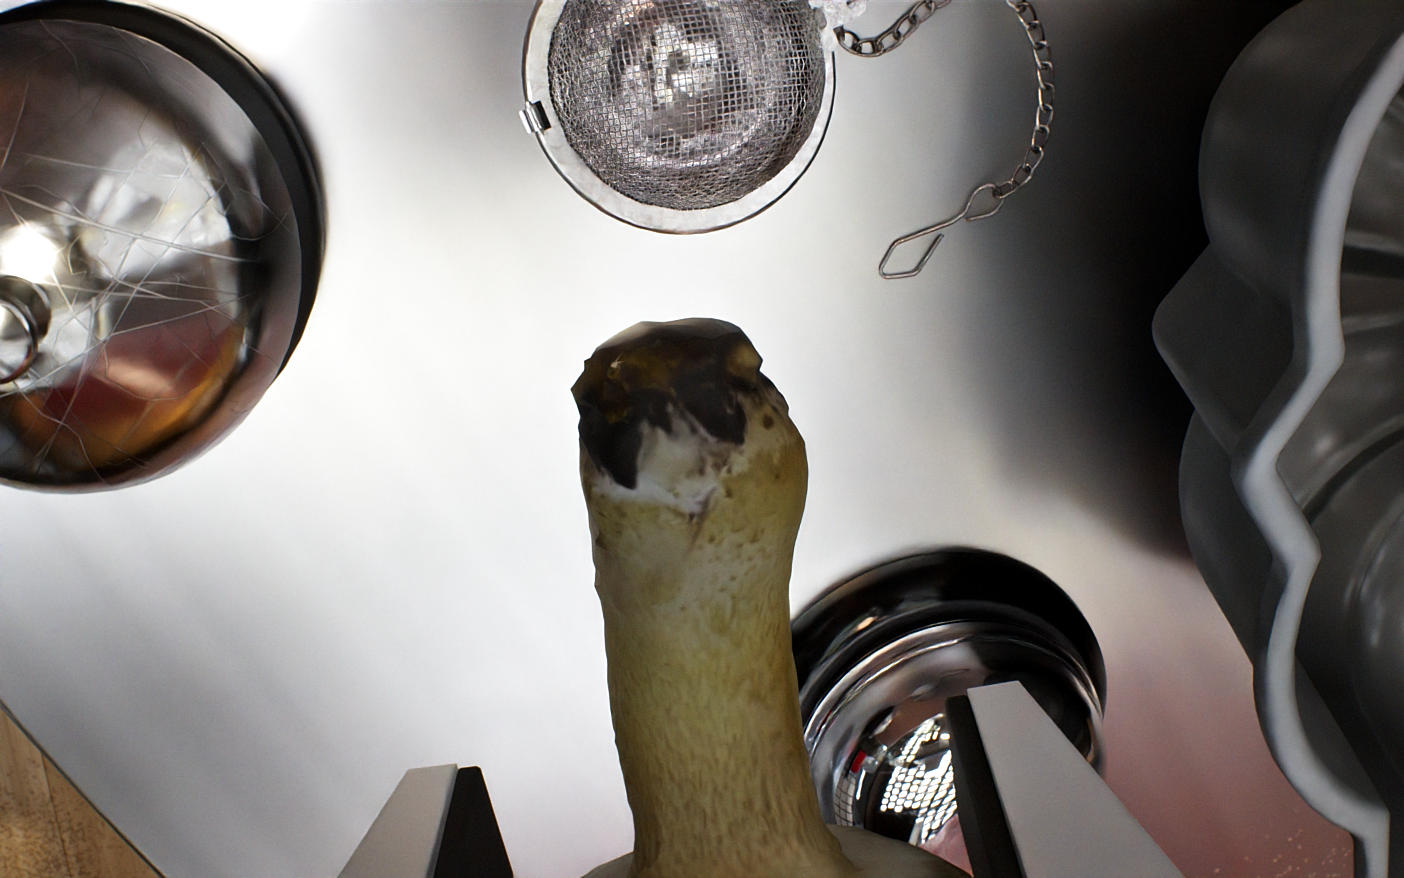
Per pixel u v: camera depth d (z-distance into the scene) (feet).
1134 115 0.941
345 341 0.909
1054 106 0.929
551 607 1.002
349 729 1.011
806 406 0.978
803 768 0.345
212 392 0.769
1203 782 1.163
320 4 0.831
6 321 0.648
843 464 0.999
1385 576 1.088
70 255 0.692
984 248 0.958
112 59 0.716
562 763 1.050
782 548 0.331
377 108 0.859
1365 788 0.799
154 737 0.988
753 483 0.314
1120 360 1.005
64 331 0.702
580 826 1.073
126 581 0.942
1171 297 0.891
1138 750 1.137
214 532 0.940
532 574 0.990
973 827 0.352
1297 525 0.701
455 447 0.947
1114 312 0.991
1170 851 1.186
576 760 1.051
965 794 0.362
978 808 0.341
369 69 0.850
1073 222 0.962
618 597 0.333
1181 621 1.097
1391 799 0.895
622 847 1.087
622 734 0.347
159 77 0.727
